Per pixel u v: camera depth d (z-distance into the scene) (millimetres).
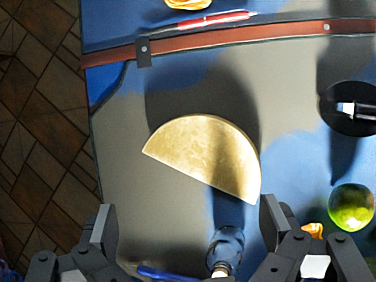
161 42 404
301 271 146
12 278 1538
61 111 1445
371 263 368
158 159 390
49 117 1460
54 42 1412
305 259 143
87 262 135
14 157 1527
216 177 381
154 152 390
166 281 128
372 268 365
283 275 118
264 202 178
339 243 138
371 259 379
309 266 144
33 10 1415
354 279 116
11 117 1503
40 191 1520
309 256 142
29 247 1585
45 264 132
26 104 1477
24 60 1453
